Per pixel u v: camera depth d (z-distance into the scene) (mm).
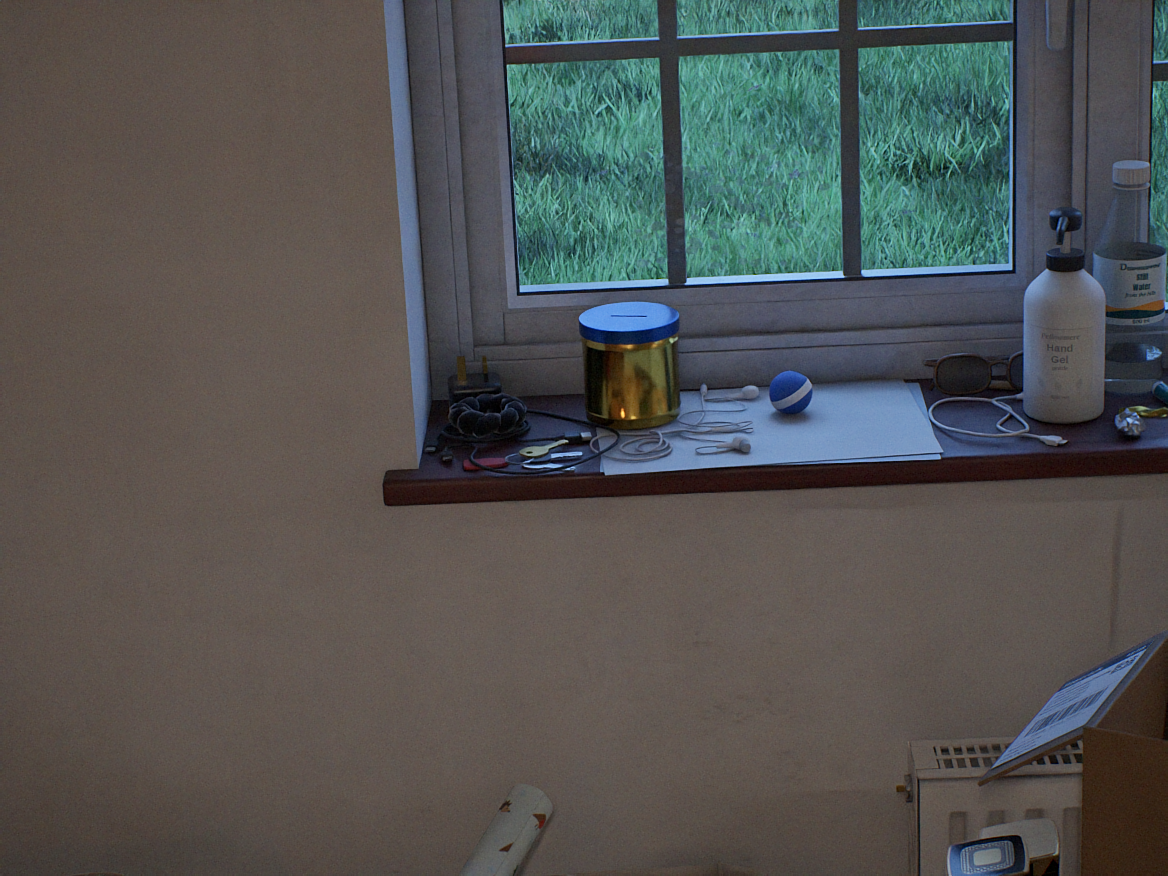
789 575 2366
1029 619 2377
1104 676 2003
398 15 2340
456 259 2474
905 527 2350
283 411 2323
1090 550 2354
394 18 2299
